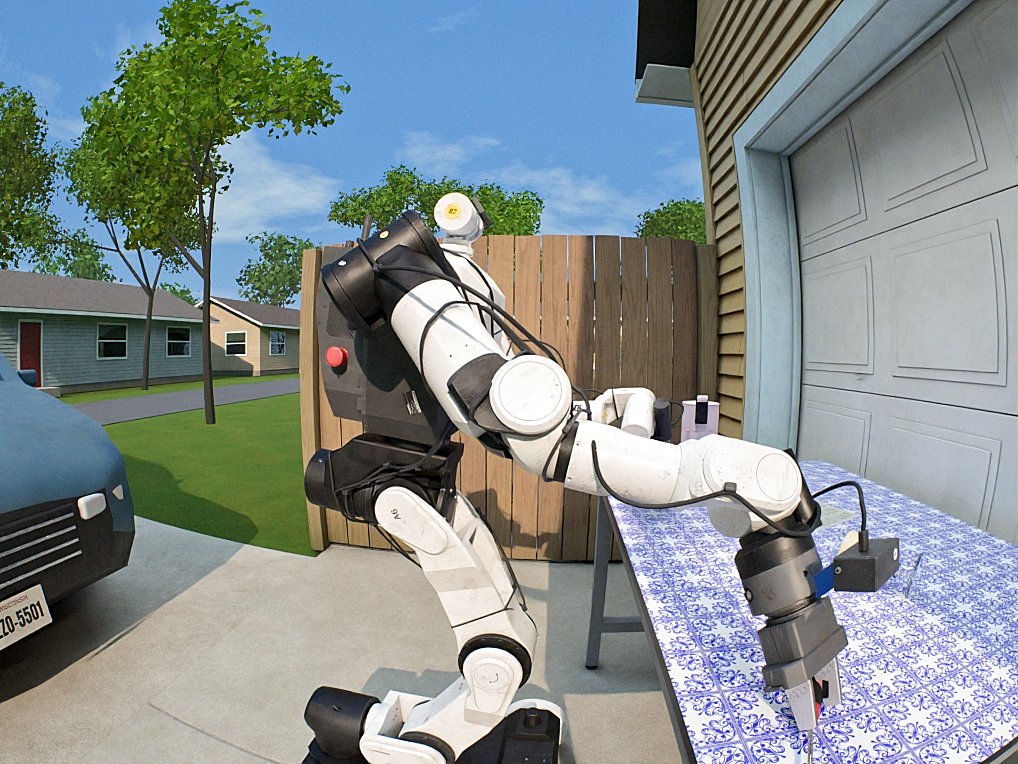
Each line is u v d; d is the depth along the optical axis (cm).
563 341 241.9
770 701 37.2
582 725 122.4
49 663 89.8
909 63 77.6
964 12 46.3
